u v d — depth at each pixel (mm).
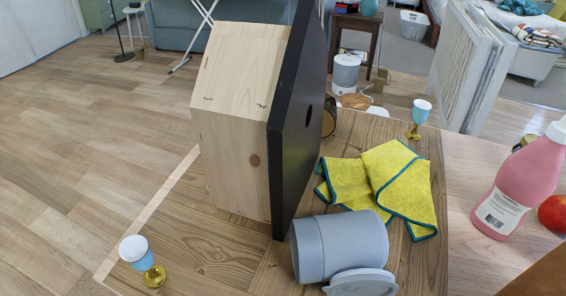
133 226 421
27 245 1248
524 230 395
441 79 1880
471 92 1305
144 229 415
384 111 1065
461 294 327
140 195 1568
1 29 2789
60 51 3492
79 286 1111
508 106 2322
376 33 2273
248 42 322
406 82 2578
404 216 429
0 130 2048
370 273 286
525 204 327
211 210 448
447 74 1803
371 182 461
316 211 448
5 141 1931
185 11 2689
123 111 2225
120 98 2385
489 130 2031
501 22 2783
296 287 353
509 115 2204
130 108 2257
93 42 3636
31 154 1812
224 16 2598
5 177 1623
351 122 623
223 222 432
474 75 1248
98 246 1289
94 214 1443
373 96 2372
